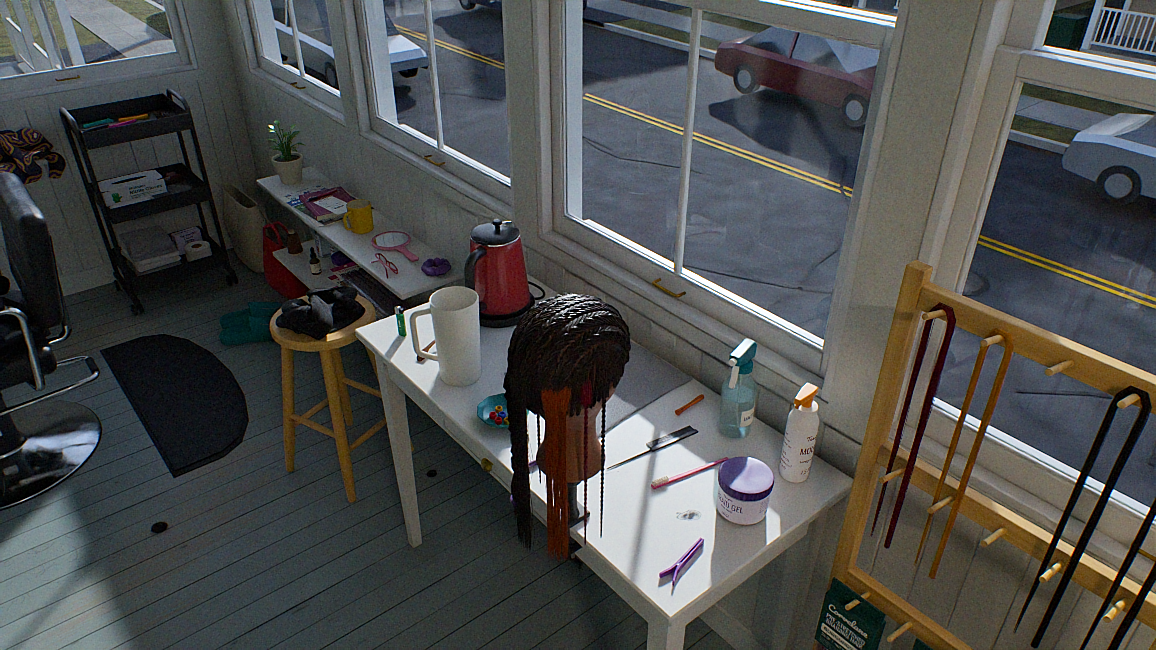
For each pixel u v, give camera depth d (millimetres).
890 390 1201
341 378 2694
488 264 1946
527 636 2132
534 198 2134
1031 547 1110
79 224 3531
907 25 1201
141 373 3098
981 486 1379
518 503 1374
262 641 2118
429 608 2206
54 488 2590
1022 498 1338
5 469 2616
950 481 1187
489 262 1943
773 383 1677
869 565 1637
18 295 2704
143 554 2363
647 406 1751
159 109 3453
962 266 1312
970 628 1492
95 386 3045
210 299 3582
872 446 1265
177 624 2161
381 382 2076
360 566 2327
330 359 2342
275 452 2736
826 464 1598
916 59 1209
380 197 2894
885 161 1306
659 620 1383
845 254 1477
